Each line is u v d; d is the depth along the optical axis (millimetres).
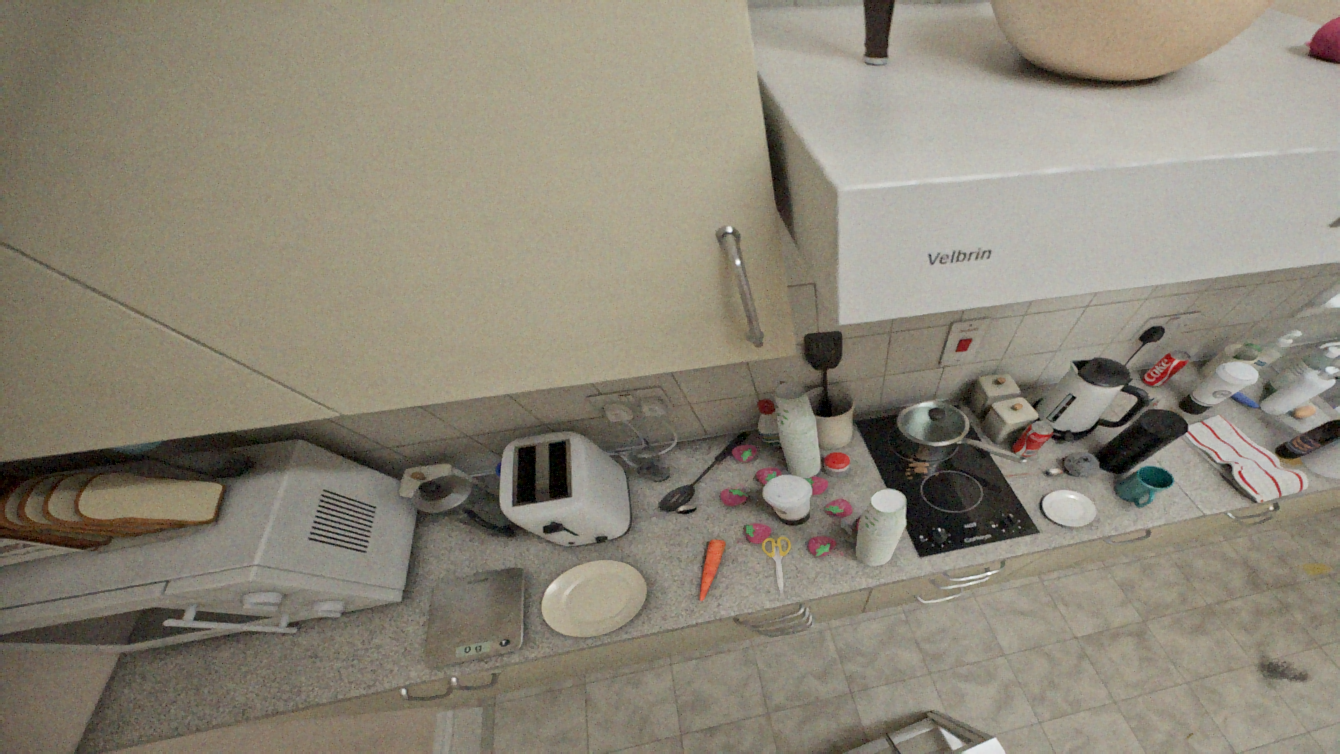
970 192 272
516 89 270
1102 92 340
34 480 618
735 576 941
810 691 1629
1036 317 984
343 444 877
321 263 336
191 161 268
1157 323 1101
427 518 993
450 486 831
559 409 920
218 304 347
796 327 852
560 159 308
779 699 1613
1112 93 340
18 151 249
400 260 346
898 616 1784
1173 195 307
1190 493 1083
